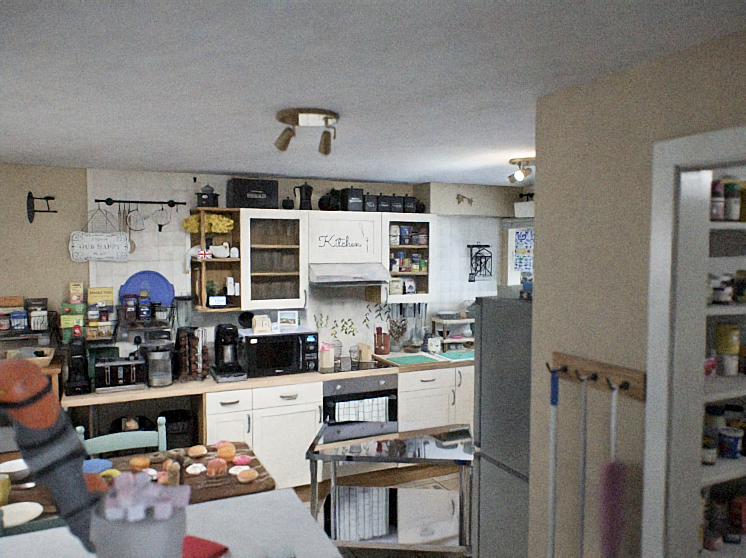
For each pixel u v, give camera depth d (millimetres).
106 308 3959
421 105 2172
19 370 1441
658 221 1606
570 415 1946
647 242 1658
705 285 1624
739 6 1268
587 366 1849
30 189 3835
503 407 2674
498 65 1687
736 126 1421
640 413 1693
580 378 1794
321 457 3221
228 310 4109
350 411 4175
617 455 1772
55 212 3809
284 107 2208
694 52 1516
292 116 2266
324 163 3720
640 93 1668
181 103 2150
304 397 4063
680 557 1639
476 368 2860
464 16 1327
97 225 3956
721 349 2187
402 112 2287
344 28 1402
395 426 3826
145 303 3961
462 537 3283
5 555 1837
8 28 1407
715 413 2176
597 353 1834
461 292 5300
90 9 1292
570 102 1915
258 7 1279
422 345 5033
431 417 4520
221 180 4345
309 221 4325
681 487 1625
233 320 4437
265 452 3970
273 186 4253
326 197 4465
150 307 4060
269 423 3972
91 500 1528
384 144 3014
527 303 2517
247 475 2638
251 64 1683
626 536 1748
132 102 2136
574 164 1905
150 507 1484
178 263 4246
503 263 5455
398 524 3434
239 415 3876
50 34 1447
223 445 3007
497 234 5437
